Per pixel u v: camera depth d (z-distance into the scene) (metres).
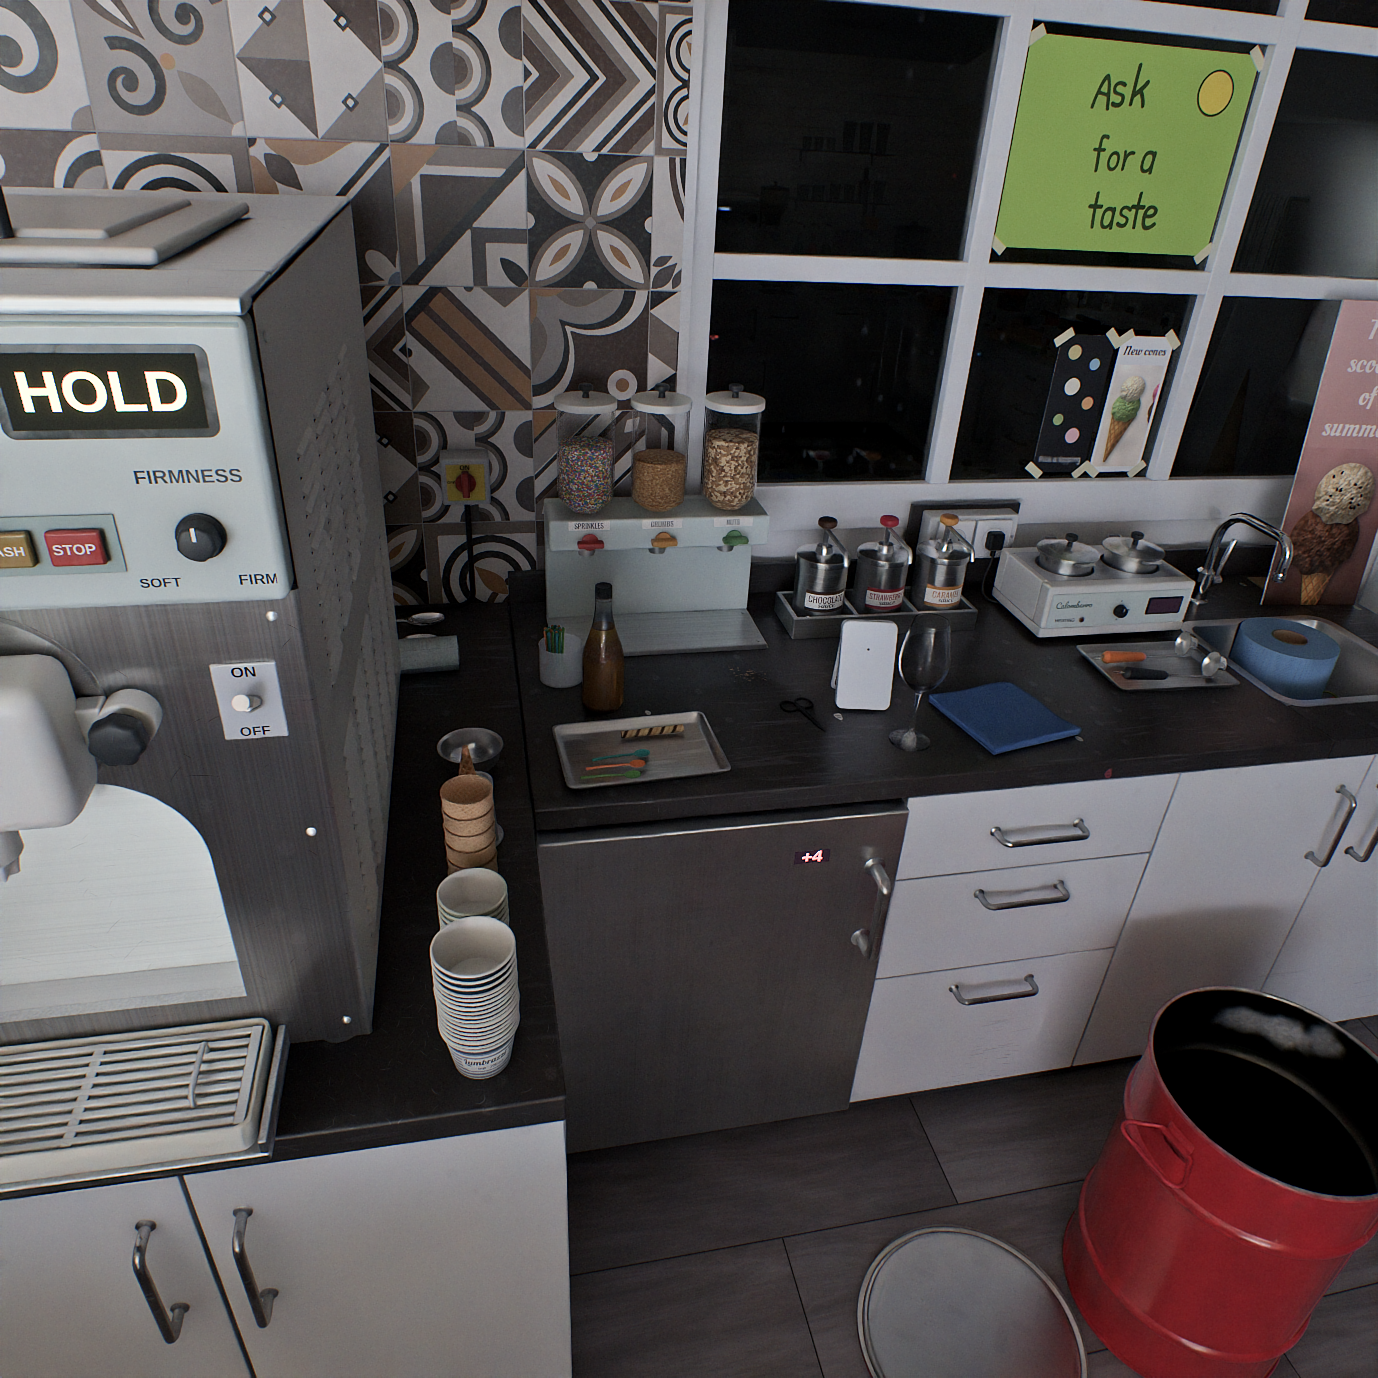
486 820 1.138
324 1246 1.086
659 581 1.985
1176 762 1.694
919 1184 1.964
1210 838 1.822
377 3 1.504
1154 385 2.173
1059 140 1.865
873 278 1.903
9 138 1.490
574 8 1.561
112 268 0.717
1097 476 2.273
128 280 0.670
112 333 0.630
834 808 1.576
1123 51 1.807
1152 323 4.734
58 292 0.620
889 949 1.787
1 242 0.693
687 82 1.648
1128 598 2.012
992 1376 1.650
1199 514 2.348
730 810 1.535
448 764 1.495
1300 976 2.122
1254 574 2.421
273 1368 1.187
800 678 1.843
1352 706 1.867
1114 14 1.752
